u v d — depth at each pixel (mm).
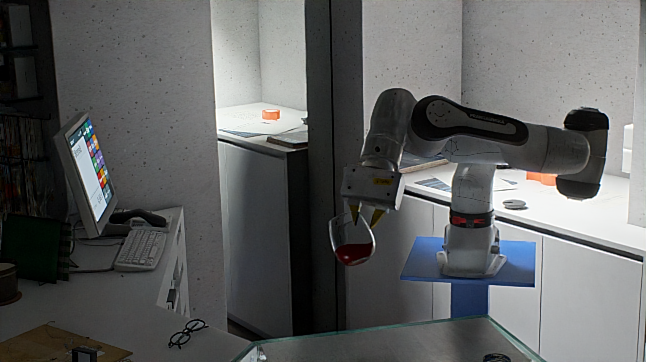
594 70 3400
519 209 3007
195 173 3229
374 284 3594
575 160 2063
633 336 2669
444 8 3809
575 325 2832
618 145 3371
